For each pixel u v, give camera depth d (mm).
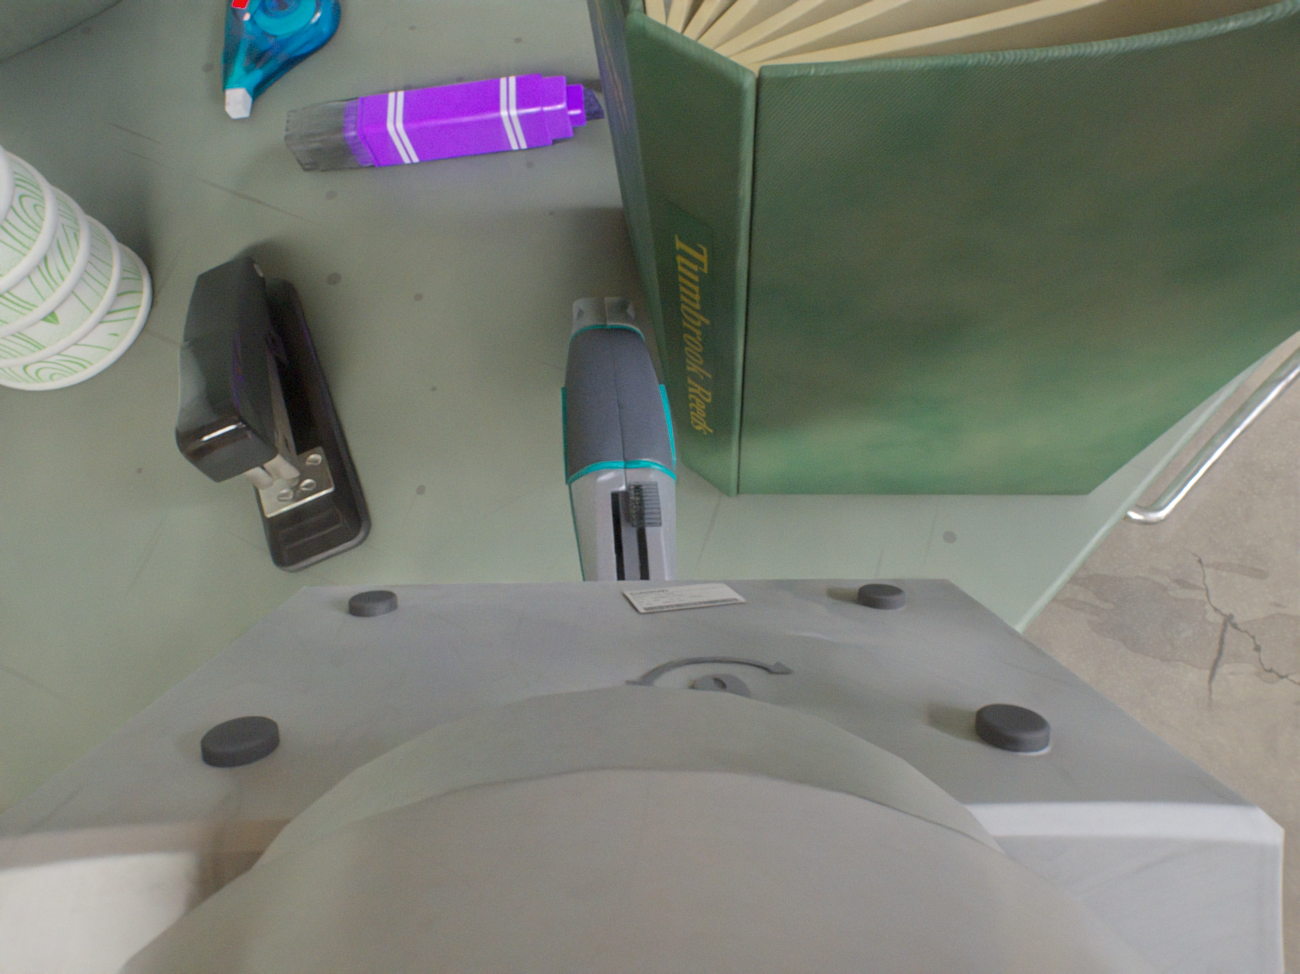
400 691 79
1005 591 271
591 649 88
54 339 320
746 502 292
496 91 346
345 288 345
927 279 166
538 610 101
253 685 80
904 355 195
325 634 94
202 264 357
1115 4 123
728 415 228
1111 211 146
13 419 336
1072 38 127
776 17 128
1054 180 139
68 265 312
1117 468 256
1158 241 153
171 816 58
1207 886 59
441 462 310
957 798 60
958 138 131
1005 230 151
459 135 352
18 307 304
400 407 321
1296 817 1079
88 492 320
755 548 285
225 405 249
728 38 130
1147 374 200
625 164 240
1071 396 212
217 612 297
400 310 338
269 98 390
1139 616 1183
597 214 346
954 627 95
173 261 359
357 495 304
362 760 66
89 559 310
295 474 286
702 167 143
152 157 383
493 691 78
